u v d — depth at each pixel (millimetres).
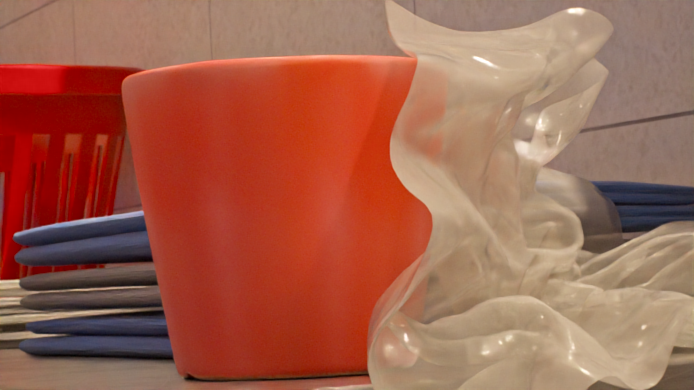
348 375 538
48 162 1327
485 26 986
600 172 895
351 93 525
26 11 1703
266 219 525
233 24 1283
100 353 797
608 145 888
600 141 894
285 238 525
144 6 1434
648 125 860
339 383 500
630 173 873
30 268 1575
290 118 520
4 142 1697
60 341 835
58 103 1327
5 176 1684
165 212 543
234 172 524
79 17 1571
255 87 519
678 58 838
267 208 524
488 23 983
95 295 797
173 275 546
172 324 555
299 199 524
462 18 1007
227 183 525
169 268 548
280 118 520
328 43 1153
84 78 1320
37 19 1674
